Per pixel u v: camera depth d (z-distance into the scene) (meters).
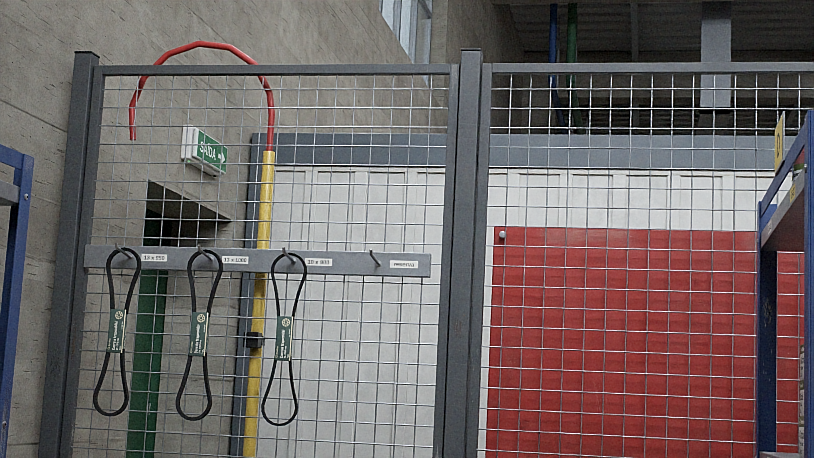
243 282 4.782
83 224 3.227
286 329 3.022
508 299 3.030
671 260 2.971
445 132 9.643
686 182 4.553
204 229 4.734
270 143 3.231
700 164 4.528
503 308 3.029
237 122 4.740
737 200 4.509
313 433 4.666
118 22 3.658
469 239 3.018
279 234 4.813
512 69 3.077
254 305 3.163
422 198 4.729
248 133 4.873
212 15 4.444
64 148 3.335
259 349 3.148
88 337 3.503
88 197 3.236
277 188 4.844
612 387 2.951
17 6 3.071
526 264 3.035
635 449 2.919
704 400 2.907
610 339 2.969
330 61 6.108
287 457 4.670
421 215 4.720
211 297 3.068
